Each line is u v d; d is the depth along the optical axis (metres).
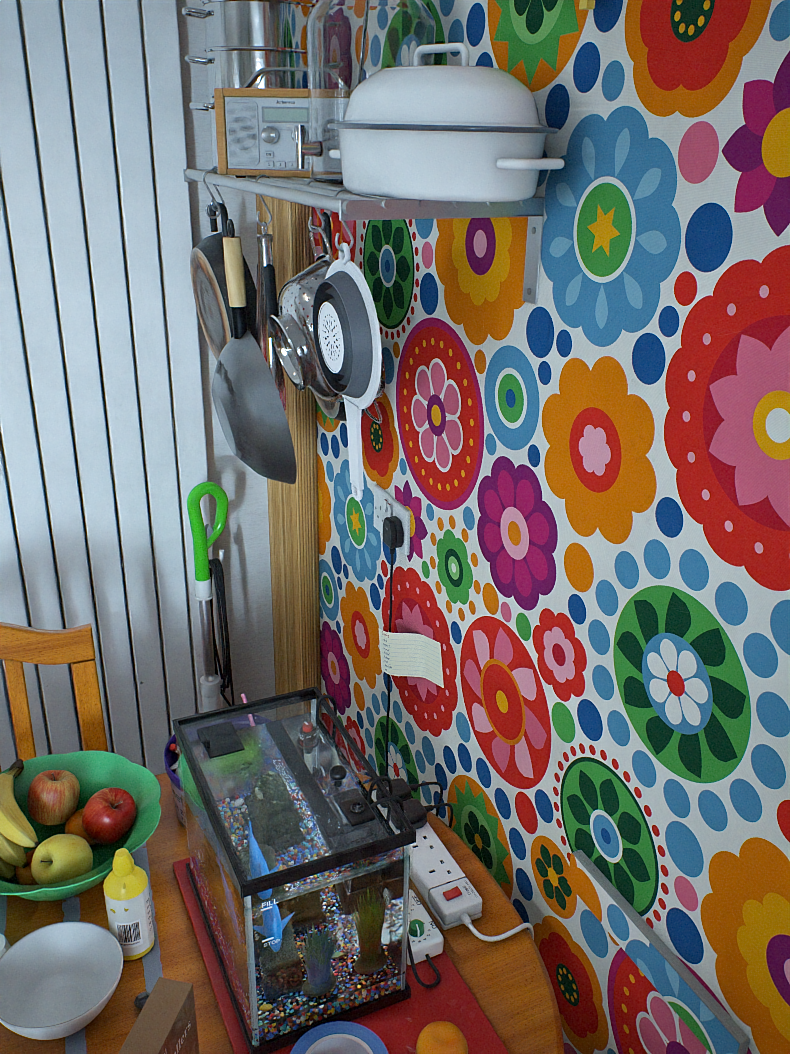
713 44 0.845
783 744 0.898
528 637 1.312
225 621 2.048
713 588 0.954
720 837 1.003
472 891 1.319
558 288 1.119
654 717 1.076
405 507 1.631
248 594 2.341
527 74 1.110
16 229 1.741
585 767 1.228
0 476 1.894
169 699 2.260
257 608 2.368
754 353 0.856
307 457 2.012
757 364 0.855
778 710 0.897
